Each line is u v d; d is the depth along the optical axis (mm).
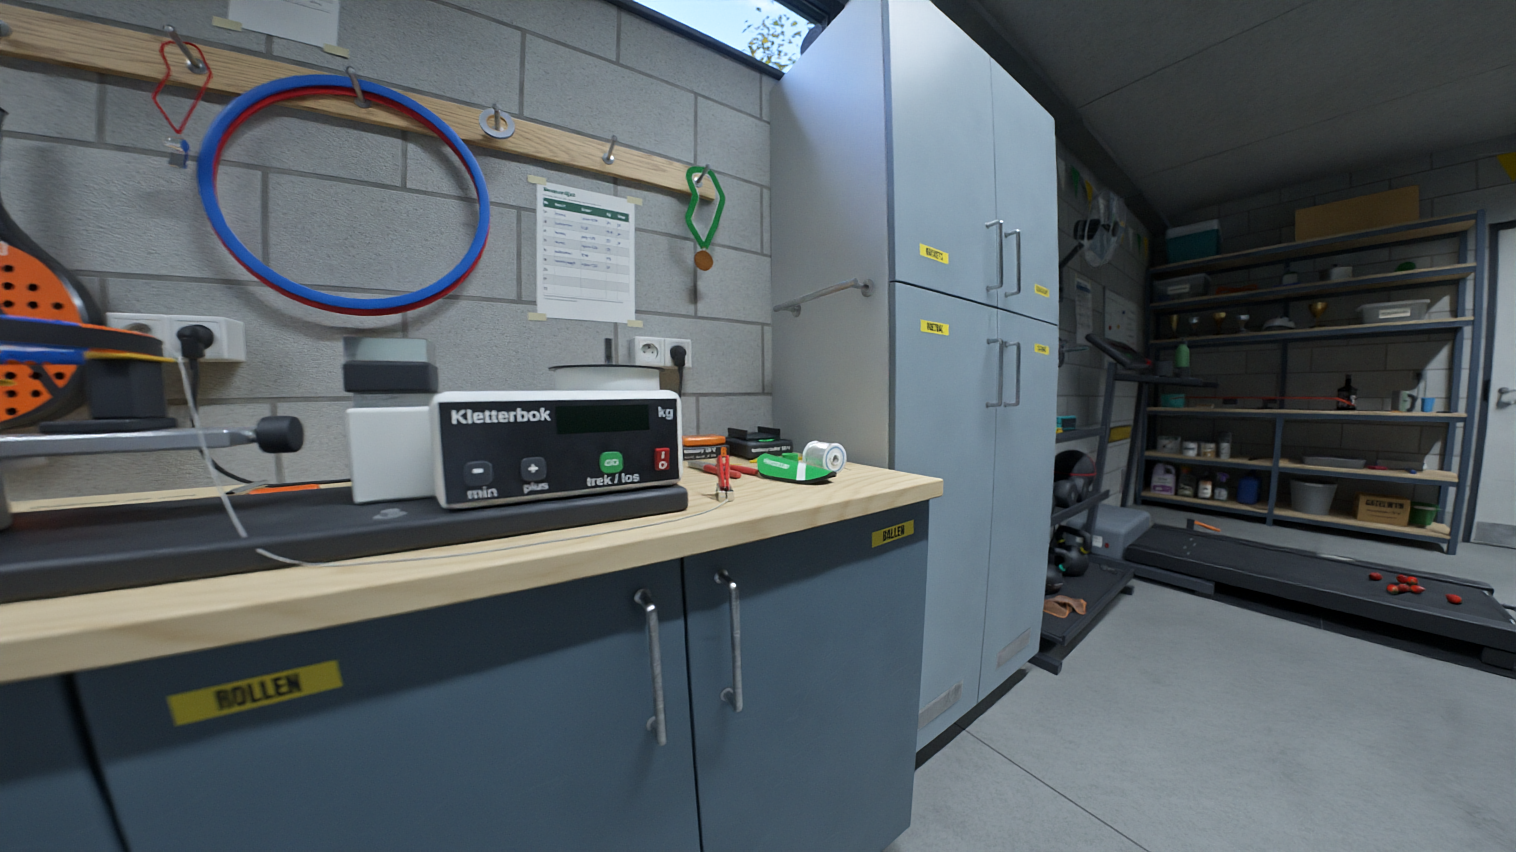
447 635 323
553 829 376
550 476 415
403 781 304
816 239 971
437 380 452
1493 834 616
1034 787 911
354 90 604
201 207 526
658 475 482
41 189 422
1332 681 1135
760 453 915
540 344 835
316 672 271
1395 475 2153
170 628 212
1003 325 1025
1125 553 2145
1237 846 710
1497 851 586
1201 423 3319
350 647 284
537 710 366
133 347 295
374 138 645
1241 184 2760
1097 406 2733
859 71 813
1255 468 2751
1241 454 3094
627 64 885
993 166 972
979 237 944
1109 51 1721
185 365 531
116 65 443
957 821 842
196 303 533
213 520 318
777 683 532
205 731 234
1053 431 1243
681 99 965
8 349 282
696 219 1014
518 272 801
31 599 208
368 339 384
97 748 201
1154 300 3558
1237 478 3121
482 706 339
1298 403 2784
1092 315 2598
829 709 592
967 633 1022
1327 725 971
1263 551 1902
